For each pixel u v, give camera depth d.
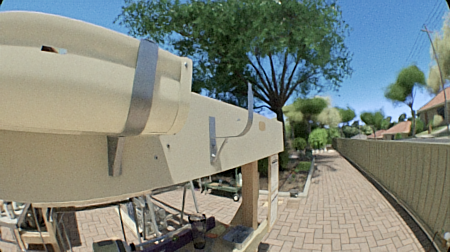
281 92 6.554
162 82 0.170
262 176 4.748
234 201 2.943
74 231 1.098
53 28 0.056
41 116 0.065
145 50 0.144
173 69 0.182
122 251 0.274
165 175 0.290
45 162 0.105
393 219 0.916
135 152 0.241
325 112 15.961
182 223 2.003
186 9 3.584
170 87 0.180
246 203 0.811
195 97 0.379
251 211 0.790
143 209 1.435
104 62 0.110
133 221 1.843
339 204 1.995
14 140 0.055
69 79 0.082
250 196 0.800
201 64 6.710
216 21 3.949
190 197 3.213
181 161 0.328
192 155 0.358
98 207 0.652
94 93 0.105
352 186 2.564
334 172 4.071
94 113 0.110
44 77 0.059
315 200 2.427
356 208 1.658
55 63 0.067
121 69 0.126
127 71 0.132
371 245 0.806
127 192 0.218
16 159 0.056
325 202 2.233
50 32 0.054
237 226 0.787
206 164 0.396
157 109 0.167
